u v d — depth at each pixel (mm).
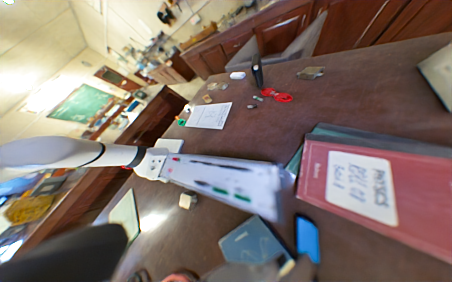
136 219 405
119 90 6184
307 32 700
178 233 304
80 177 1110
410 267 135
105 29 3051
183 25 2017
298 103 323
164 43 2708
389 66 255
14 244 1067
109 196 1380
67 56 4257
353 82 276
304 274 118
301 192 203
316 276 164
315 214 196
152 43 2645
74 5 2590
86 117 5607
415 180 151
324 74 328
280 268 142
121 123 1408
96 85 5451
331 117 261
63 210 1078
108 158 328
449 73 182
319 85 318
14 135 4324
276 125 322
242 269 108
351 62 306
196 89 2746
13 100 3812
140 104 1464
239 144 353
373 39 892
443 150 152
